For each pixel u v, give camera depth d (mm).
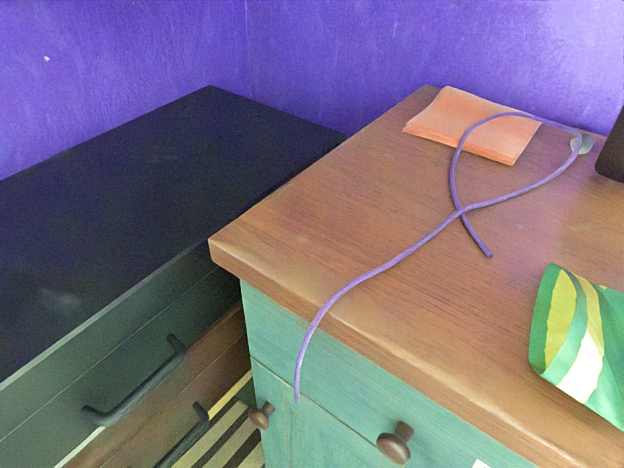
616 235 428
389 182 488
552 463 285
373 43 724
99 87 684
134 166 604
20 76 591
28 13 568
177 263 481
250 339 528
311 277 383
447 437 381
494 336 340
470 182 490
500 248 412
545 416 293
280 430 630
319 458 616
